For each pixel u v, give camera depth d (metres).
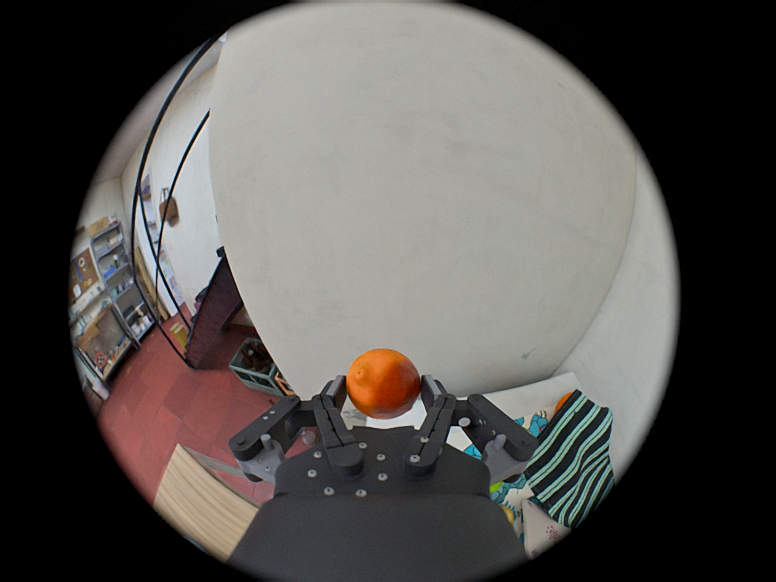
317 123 0.144
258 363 1.098
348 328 0.320
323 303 0.293
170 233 0.989
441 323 0.301
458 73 0.086
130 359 0.835
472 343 0.326
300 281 0.272
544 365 0.384
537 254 0.212
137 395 0.562
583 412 0.140
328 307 0.297
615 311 0.188
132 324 1.023
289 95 0.115
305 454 0.052
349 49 0.073
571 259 0.202
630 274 0.130
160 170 0.589
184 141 0.521
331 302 0.290
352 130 0.151
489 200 0.183
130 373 0.689
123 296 0.906
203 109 0.406
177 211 0.875
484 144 0.142
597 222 0.145
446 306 0.280
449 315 0.290
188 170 0.689
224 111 0.107
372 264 0.249
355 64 0.091
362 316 0.302
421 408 0.303
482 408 0.077
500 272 0.238
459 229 0.211
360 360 0.133
